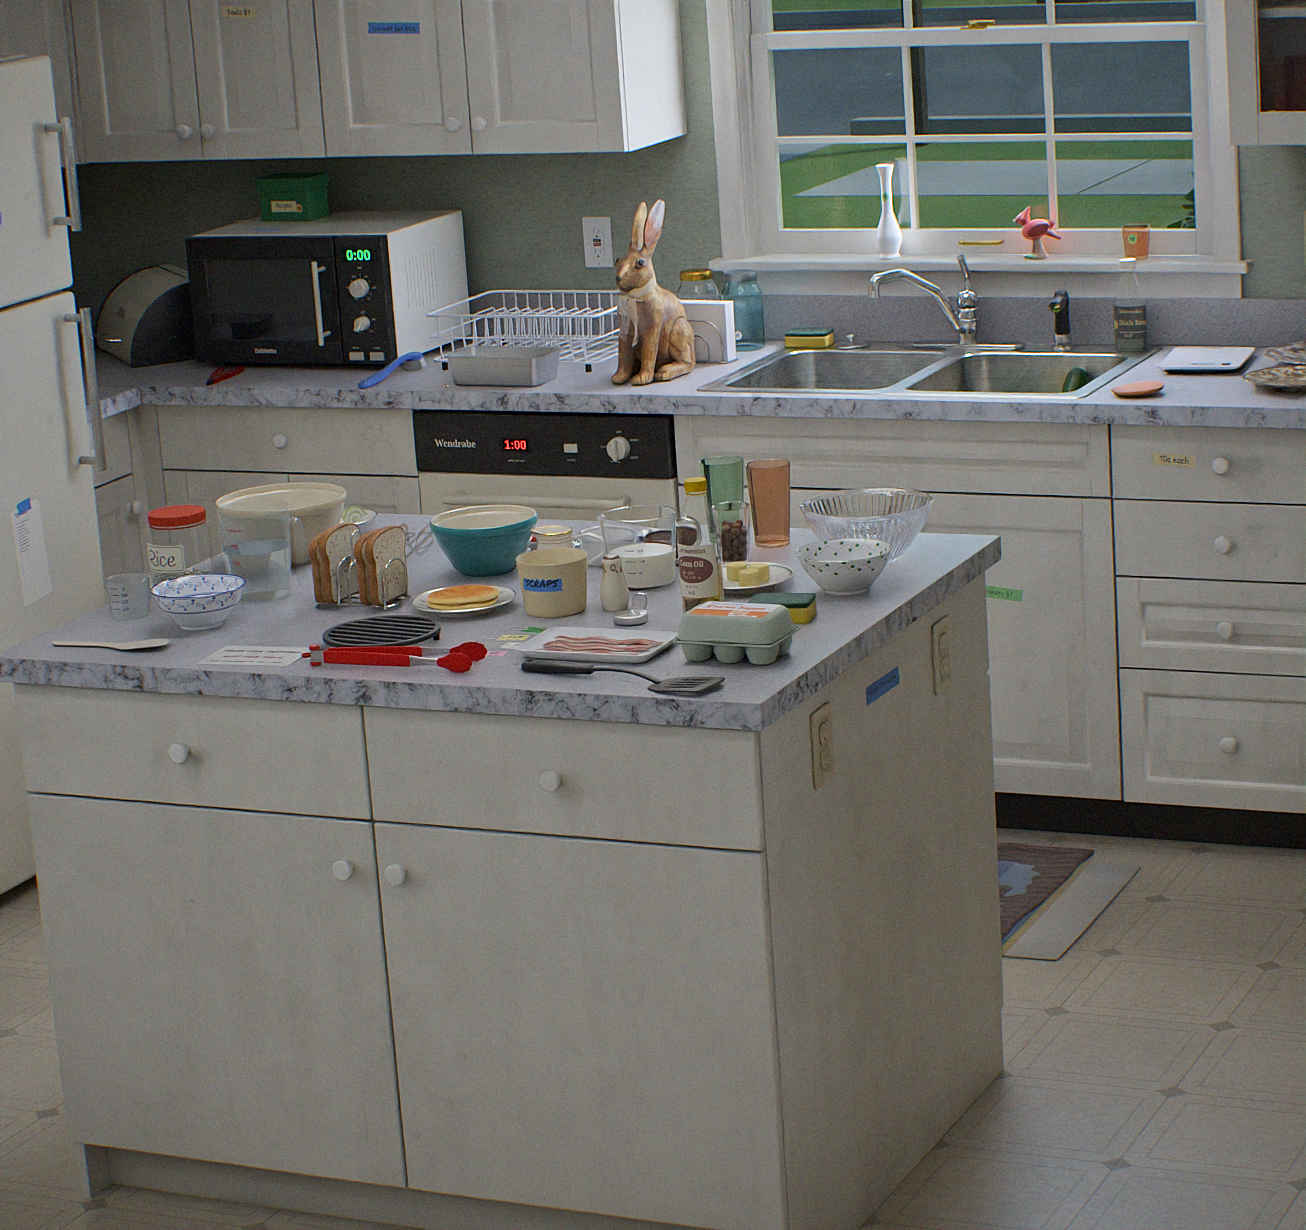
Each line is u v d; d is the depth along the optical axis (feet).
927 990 17.732
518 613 17.323
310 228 24.926
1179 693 21.983
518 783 16.130
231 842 16.935
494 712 16.010
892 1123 17.358
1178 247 23.447
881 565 17.166
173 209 26.673
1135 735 22.186
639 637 16.594
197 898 17.114
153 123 25.327
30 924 22.478
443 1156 16.866
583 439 23.309
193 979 17.255
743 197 24.551
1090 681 22.227
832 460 22.644
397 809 16.460
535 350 23.818
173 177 26.599
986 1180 17.461
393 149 24.493
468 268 25.683
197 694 16.716
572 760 15.971
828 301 24.424
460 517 18.448
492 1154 16.736
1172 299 23.323
